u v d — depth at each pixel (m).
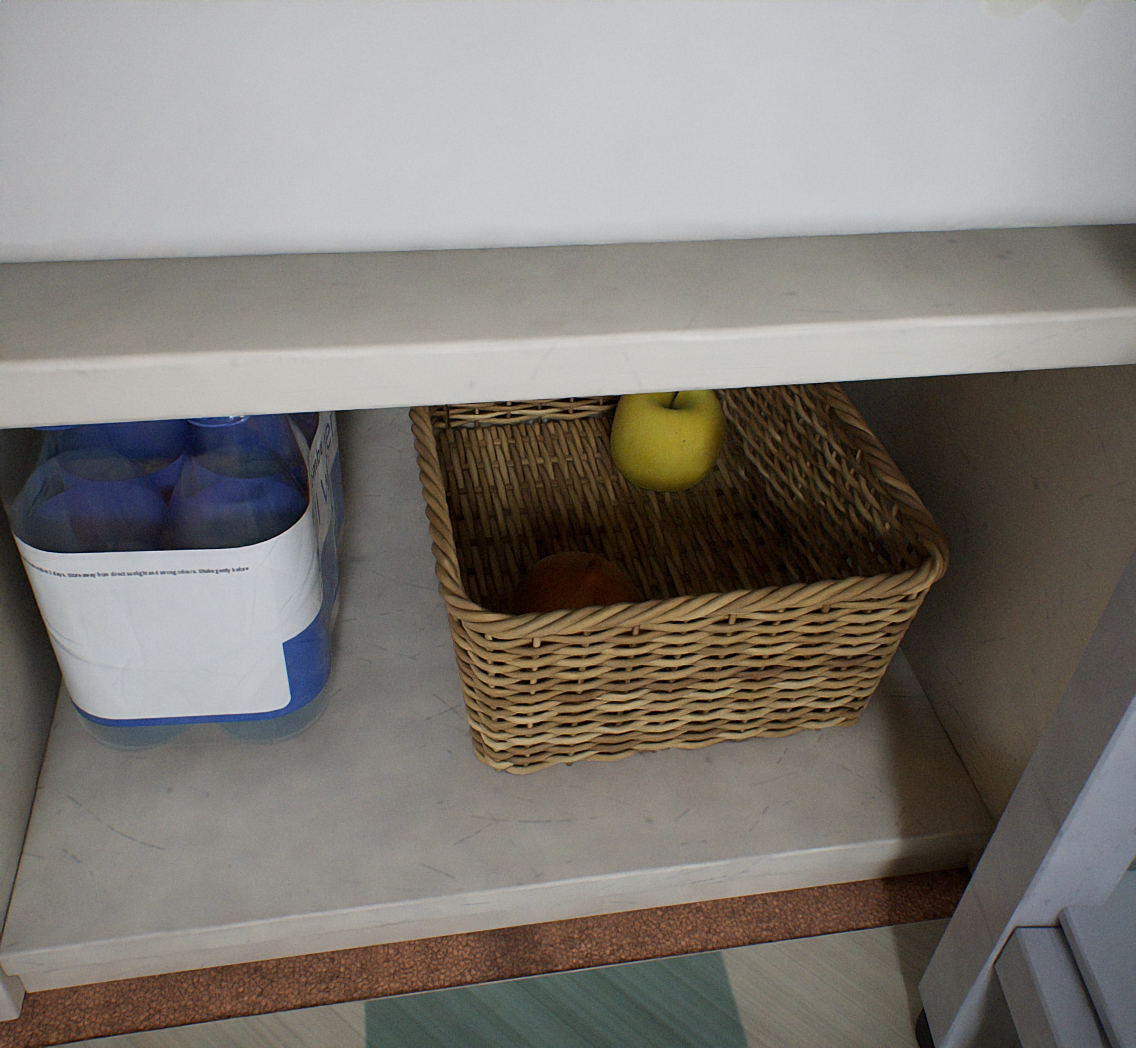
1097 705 0.386
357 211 0.307
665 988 0.562
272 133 0.290
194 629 0.541
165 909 0.532
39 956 0.516
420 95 0.290
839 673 0.584
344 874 0.550
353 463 0.801
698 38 0.293
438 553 0.535
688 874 0.566
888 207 0.334
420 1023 0.543
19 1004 0.539
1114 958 0.425
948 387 0.608
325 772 0.595
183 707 0.576
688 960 0.574
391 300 0.353
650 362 0.351
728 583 0.712
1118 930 0.434
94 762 0.594
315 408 0.341
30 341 0.325
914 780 0.609
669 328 0.348
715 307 0.360
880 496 0.615
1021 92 0.317
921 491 0.646
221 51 0.275
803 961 0.576
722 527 0.755
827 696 0.598
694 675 0.562
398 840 0.566
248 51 0.276
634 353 0.348
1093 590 0.495
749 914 0.598
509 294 0.360
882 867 0.610
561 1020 0.547
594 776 0.601
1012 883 0.447
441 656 0.662
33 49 0.268
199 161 0.291
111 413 0.330
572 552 0.640
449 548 0.538
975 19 0.302
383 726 0.620
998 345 0.370
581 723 0.582
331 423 0.662
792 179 0.323
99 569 0.512
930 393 0.628
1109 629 0.379
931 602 0.644
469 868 0.555
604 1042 0.540
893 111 0.315
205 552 0.511
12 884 0.538
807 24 0.295
